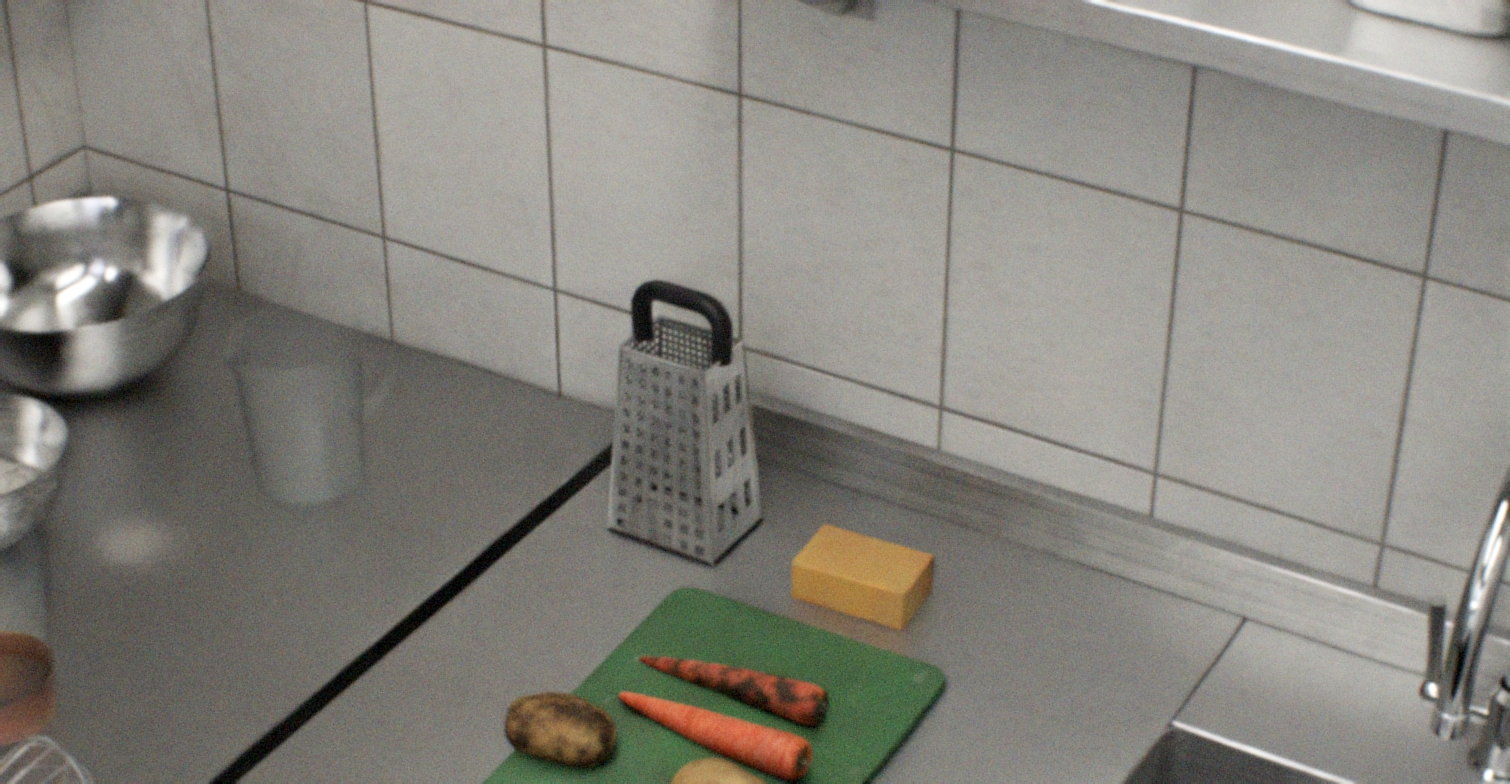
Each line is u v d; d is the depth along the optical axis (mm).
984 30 2021
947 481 2235
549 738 1935
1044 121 2032
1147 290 2057
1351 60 1535
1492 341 1913
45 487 2177
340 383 2451
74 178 2661
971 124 2070
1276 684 2062
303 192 2516
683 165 2247
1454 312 1919
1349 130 1894
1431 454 1989
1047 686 2062
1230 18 1585
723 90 2185
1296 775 1982
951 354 2193
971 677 2072
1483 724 1948
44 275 2515
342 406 2416
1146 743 2001
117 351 2333
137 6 2515
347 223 2504
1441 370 1949
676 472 2176
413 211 2448
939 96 2073
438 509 2273
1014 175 2072
